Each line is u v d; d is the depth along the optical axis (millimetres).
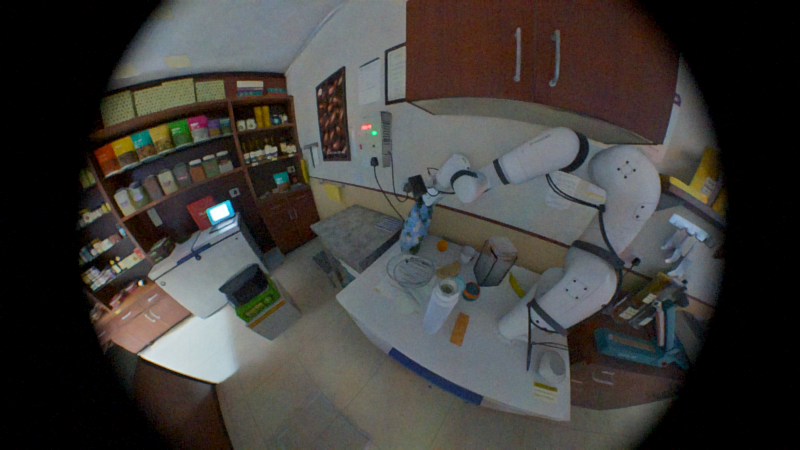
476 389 223
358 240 813
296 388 517
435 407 511
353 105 810
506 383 215
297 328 933
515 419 320
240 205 1279
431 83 322
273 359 641
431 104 413
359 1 337
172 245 473
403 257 711
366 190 1129
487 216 669
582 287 117
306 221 1882
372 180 1039
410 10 198
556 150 158
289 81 1111
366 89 696
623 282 248
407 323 424
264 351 666
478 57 217
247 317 604
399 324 421
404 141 749
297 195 1653
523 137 418
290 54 773
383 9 345
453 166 373
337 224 964
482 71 235
